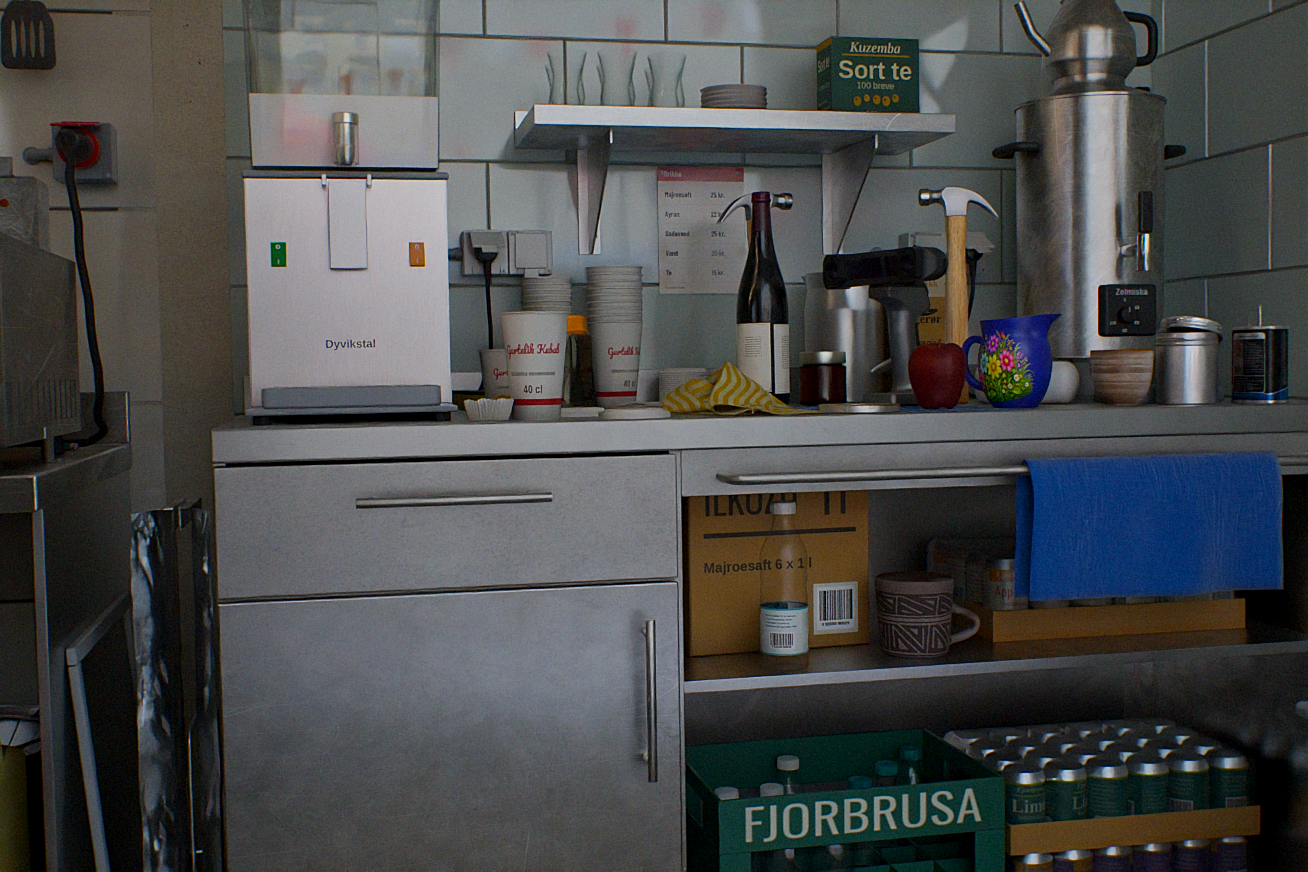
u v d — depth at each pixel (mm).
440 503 1668
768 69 2388
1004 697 2509
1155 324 2190
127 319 2191
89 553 1833
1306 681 2063
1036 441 1894
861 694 2452
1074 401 2208
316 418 1980
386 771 1713
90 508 1849
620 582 1783
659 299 2367
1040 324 1910
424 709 1719
